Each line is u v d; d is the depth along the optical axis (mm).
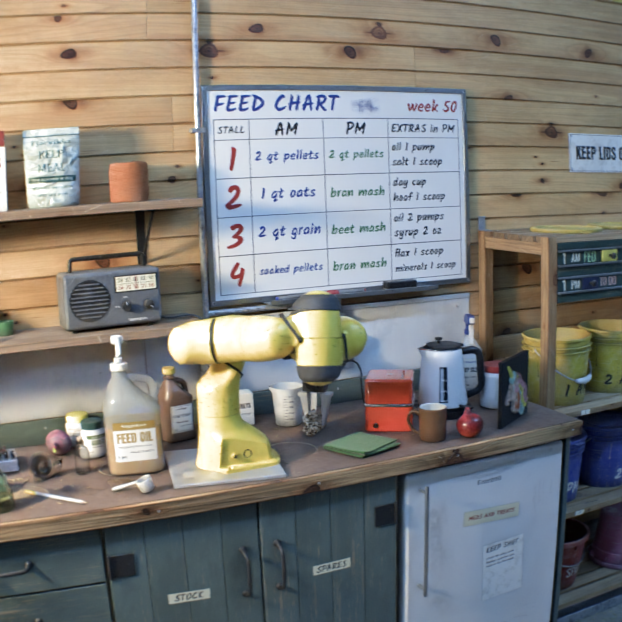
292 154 2642
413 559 2331
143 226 2495
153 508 1978
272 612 2174
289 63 2609
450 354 2570
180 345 2084
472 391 2648
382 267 2823
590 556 3212
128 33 2394
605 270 2724
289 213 2666
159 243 2527
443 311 2953
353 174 2735
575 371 2806
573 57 3049
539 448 2460
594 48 3086
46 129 2240
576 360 2798
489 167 2956
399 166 2797
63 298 2259
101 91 2390
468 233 2936
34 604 1912
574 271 2668
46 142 2228
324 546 2208
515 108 2969
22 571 1851
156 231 2518
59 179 2231
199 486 2086
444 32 2812
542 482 2484
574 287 2677
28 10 2265
